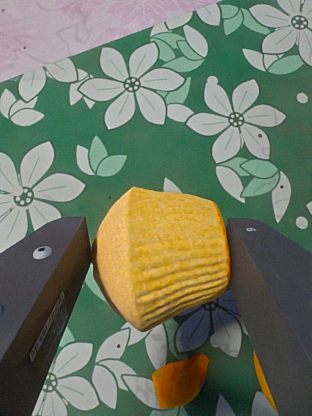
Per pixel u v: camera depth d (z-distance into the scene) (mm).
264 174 216
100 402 185
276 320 58
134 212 87
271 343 60
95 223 211
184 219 89
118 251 82
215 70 237
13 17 253
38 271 68
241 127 225
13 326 52
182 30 246
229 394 186
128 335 194
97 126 228
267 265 70
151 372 189
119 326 195
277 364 57
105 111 230
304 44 242
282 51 241
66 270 78
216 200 212
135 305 80
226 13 250
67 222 94
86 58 241
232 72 237
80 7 255
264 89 233
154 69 238
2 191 217
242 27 246
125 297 80
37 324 59
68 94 234
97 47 244
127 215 85
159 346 192
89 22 251
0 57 245
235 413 183
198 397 185
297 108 229
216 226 90
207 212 94
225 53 241
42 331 61
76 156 222
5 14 254
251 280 73
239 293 83
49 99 233
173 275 83
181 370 180
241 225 91
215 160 220
